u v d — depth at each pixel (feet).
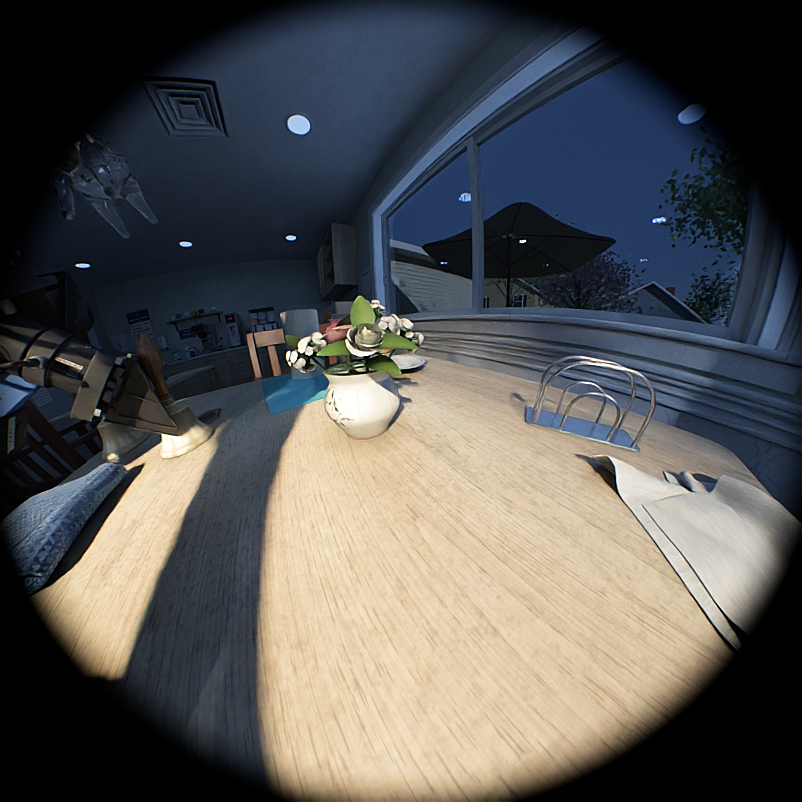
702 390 0.586
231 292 7.207
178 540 0.205
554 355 1.786
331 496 0.388
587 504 0.288
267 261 7.663
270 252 6.892
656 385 0.938
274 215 4.260
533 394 0.944
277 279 8.390
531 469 0.428
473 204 2.147
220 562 0.199
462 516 0.331
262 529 0.284
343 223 5.774
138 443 0.468
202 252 4.719
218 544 0.229
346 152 2.423
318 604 0.178
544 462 0.444
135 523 0.191
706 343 0.501
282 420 0.752
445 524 0.317
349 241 5.360
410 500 0.380
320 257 6.938
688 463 0.265
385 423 0.586
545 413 0.696
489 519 0.315
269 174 2.518
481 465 0.469
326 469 0.475
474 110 1.052
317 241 6.951
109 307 3.351
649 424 0.514
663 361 0.845
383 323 0.454
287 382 1.344
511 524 0.295
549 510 0.303
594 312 1.518
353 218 5.235
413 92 1.118
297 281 9.074
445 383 1.171
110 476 0.226
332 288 6.323
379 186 3.447
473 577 0.215
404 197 3.297
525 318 1.925
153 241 2.712
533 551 0.234
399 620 0.165
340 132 1.857
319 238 6.699
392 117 1.624
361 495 0.395
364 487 0.418
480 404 0.848
